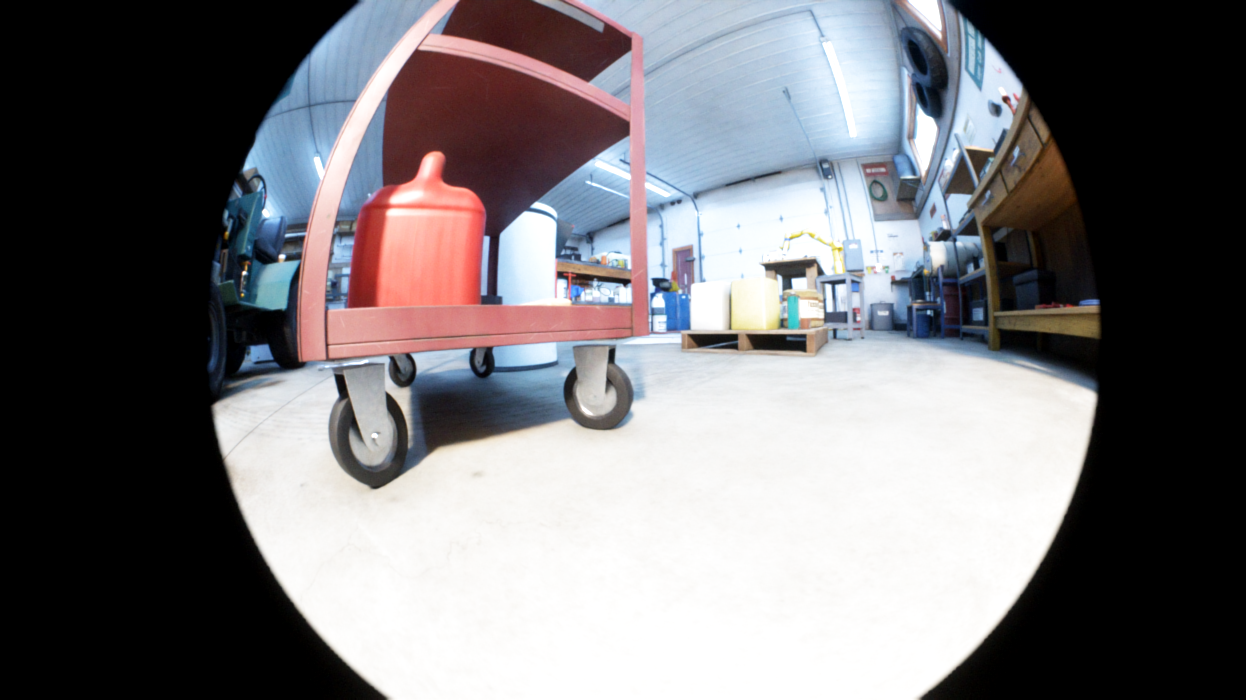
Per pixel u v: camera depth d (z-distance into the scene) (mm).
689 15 1575
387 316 167
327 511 86
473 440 338
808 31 1434
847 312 1977
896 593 67
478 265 284
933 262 1673
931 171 1967
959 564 51
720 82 2773
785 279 3046
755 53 2082
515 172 494
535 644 71
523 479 254
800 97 2768
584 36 343
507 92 256
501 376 873
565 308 314
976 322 1199
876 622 55
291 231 2206
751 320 1377
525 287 1003
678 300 6490
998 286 721
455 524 158
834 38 1384
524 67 224
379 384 191
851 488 197
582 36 342
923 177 2417
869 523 142
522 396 613
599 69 463
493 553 138
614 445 357
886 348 1276
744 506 208
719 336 1906
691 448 341
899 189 3134
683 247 7134
